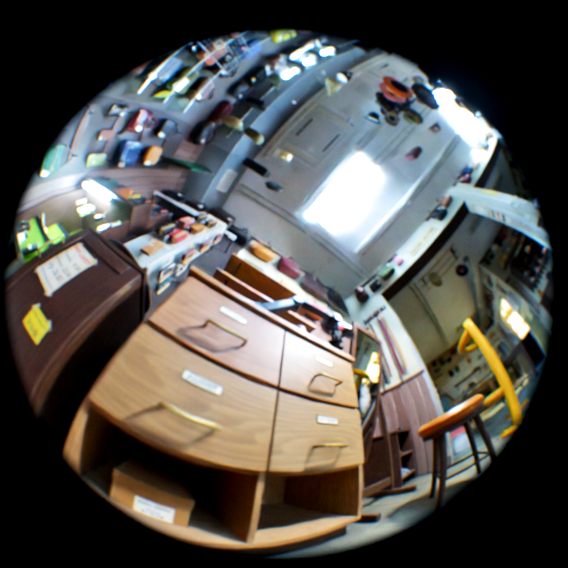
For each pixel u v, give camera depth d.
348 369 0.675
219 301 0.530
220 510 0.139
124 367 0.220
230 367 0.392
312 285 2.139
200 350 0.371
